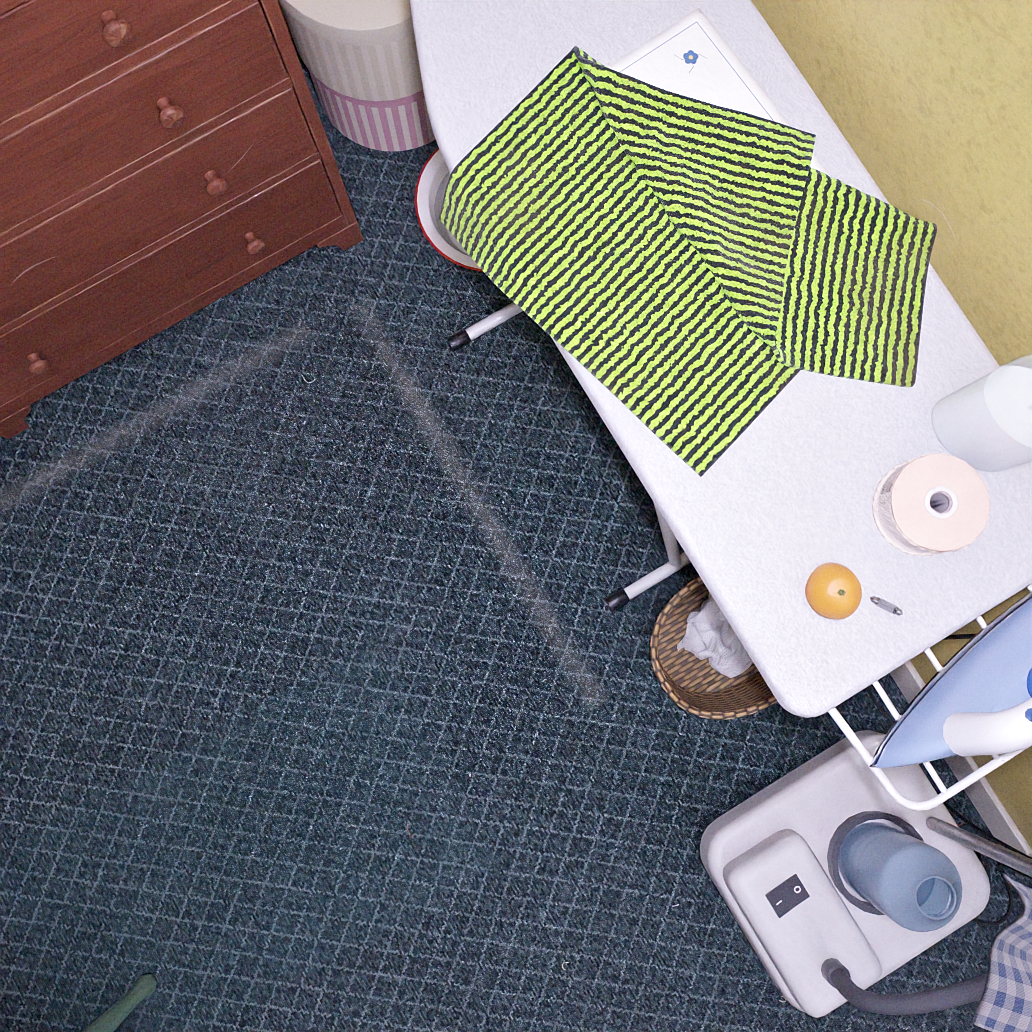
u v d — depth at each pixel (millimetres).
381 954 1638
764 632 857
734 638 1661
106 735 1681
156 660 1698
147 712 1686
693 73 924
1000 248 864
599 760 1681
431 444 1750
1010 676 801
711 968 1638
